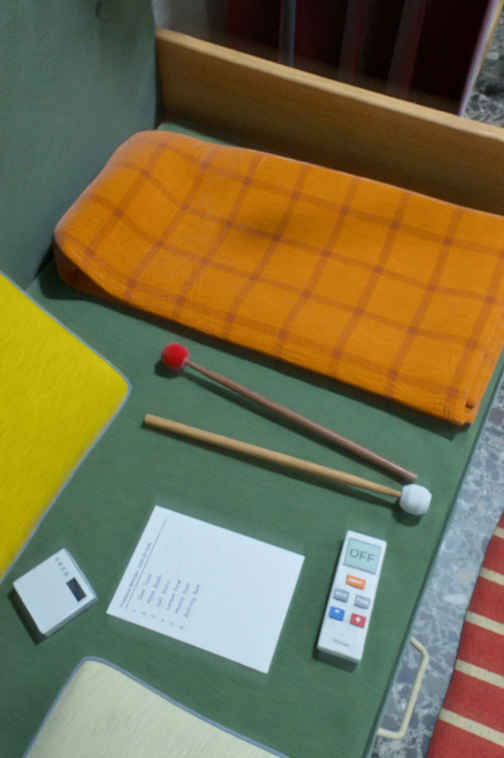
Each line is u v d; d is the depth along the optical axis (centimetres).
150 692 85.3
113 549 99.2
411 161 130.0
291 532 100.2
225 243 124.4
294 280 120.1
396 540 99.5
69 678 87.4
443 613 135.9
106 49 121.8
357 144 132.2
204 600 95.4
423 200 124.7
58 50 111.3
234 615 94.4
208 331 115.0
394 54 171.5
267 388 112.1
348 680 90.7
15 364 96.5
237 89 134.7
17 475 95.4
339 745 87.3
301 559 98.1
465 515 145.5
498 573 138.6
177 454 106.5
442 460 105.6
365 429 108.3
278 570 97.3
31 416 97.0
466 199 131.2
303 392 111.7
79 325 118.5
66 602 93.7
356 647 90.6
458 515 145.5
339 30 180.7
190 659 91.9
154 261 121.9
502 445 153.4
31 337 99.1
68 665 91.7
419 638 133.7
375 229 124.2
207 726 82.4
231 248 123.8
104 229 121.4
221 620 94.1
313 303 117.5
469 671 129.9
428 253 121.7
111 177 123.4
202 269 121.1
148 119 141.9
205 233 125.6
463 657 131.1
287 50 146.2
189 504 102.5
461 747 124.1
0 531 94.5
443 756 123.4
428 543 99.5
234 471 105.0
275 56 191.5
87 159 127.8
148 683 90.5
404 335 114.0
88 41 116.9
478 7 165.5
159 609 94.9
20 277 122.6
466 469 105.4
